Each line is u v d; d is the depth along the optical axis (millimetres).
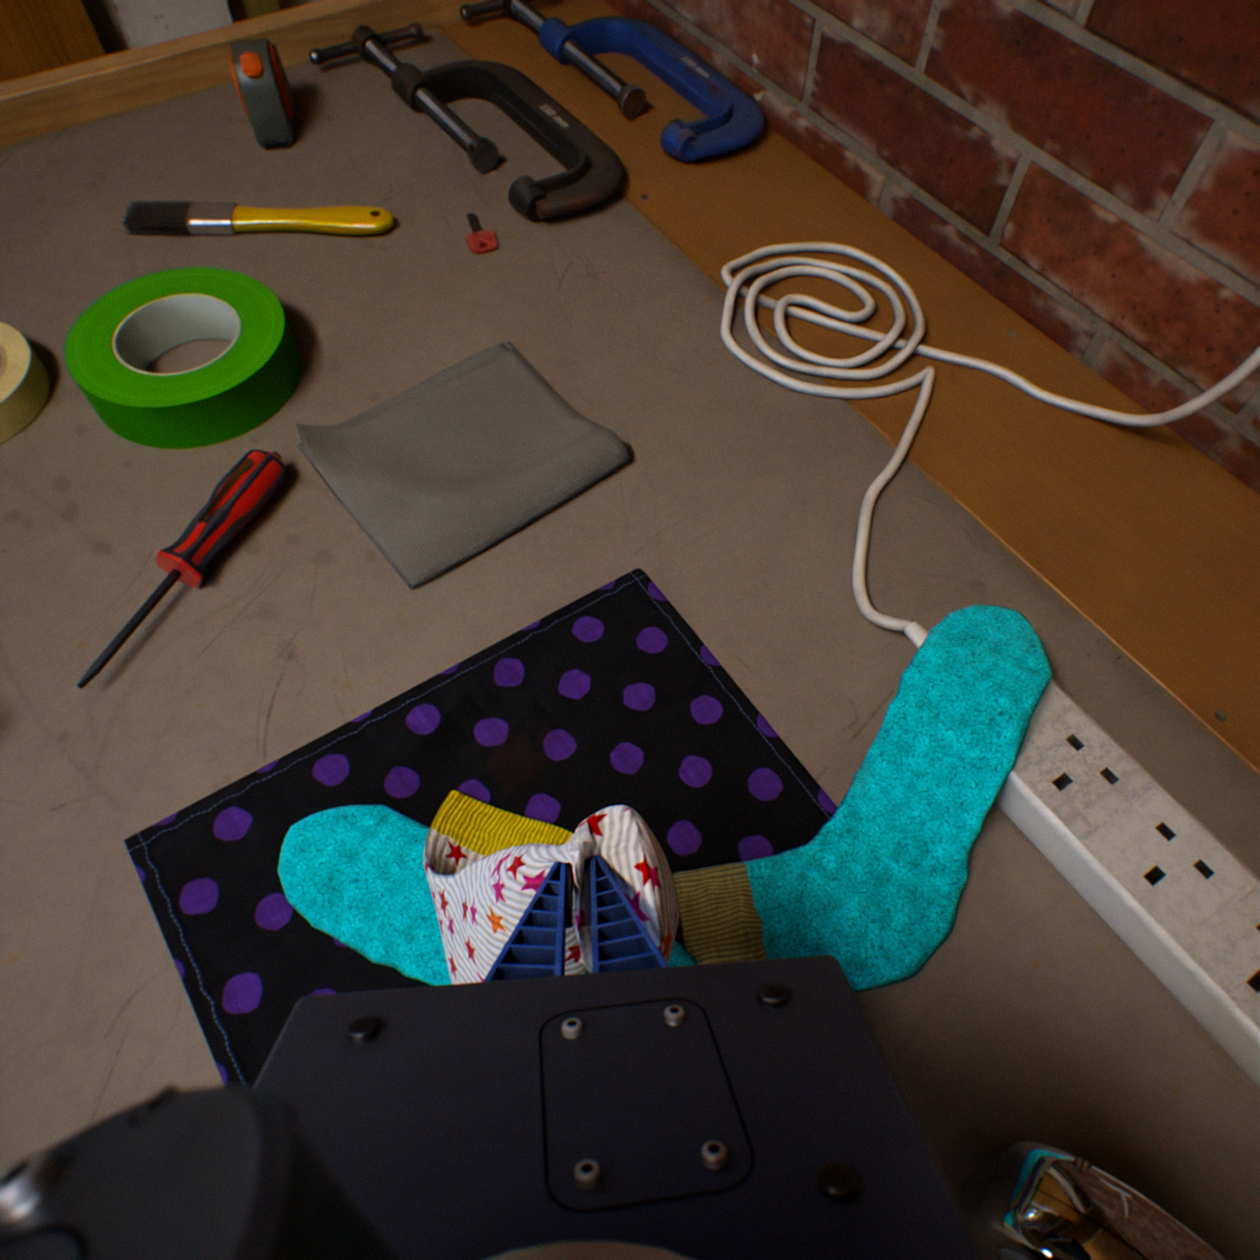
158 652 516
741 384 645
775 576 555
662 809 472
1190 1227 381
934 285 710
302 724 494
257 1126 64
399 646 522
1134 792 451
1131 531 582
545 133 778
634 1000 186
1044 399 638
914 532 576
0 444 597
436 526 549
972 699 465
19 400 594
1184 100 534
